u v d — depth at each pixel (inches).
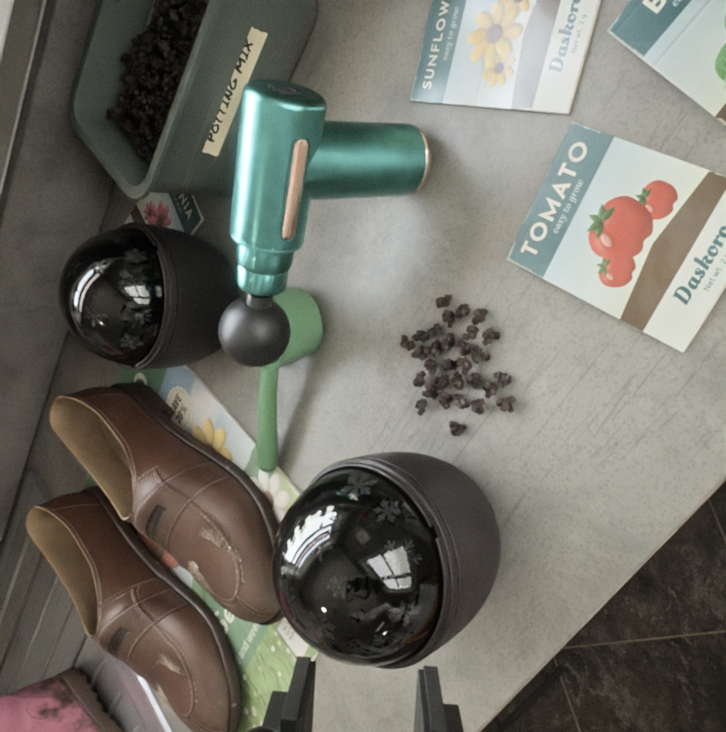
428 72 16.33
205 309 20.10
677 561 46.52
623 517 13.72
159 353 19.77
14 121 23.36
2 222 24.79
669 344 12.88
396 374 17.54
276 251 14.75
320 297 19.29
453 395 16.38
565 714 52.59
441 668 16.96
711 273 12.34
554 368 14.59
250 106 13.11
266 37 17.98
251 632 21.83
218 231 22.36
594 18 13.60
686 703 46.51
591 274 13.84
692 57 12.40
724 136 12.20
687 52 12.45
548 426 14.74
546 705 53.65
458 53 15.74
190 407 23.61
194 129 18.38
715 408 12.49
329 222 18.93
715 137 12.30
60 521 26.89
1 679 37.57
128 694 28.03
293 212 14.30
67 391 30.28
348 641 12.70
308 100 13.19
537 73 14.45
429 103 16.49
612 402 13.77
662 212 12.86
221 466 21.77
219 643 22.27
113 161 19.77
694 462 12.77
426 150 15.78
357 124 14.96
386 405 17.81
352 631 12.58
